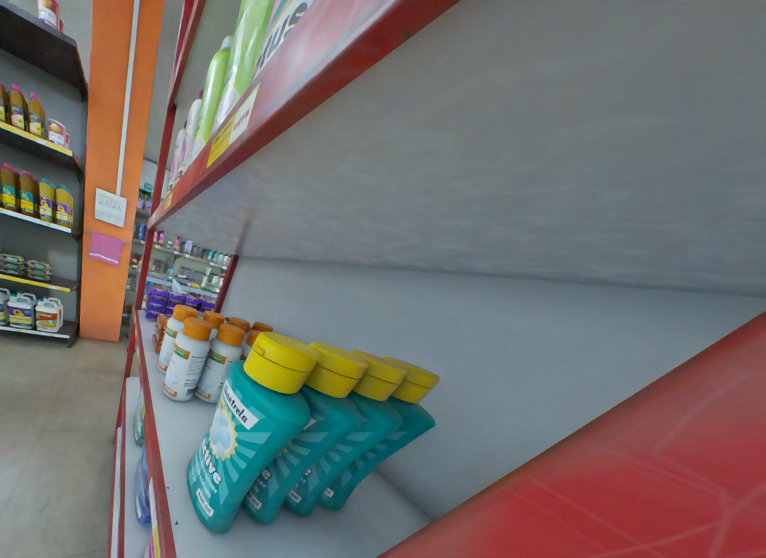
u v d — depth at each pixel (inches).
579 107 2.94
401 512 10.85
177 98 22.10
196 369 13.16
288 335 21.80
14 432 43.80
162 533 7.24
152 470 9.44
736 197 3.49
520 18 2.33
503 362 9.60
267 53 7.17
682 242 4.75
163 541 7.04
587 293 8.05
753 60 2.16
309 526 8.86
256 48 9.30
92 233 71.81
